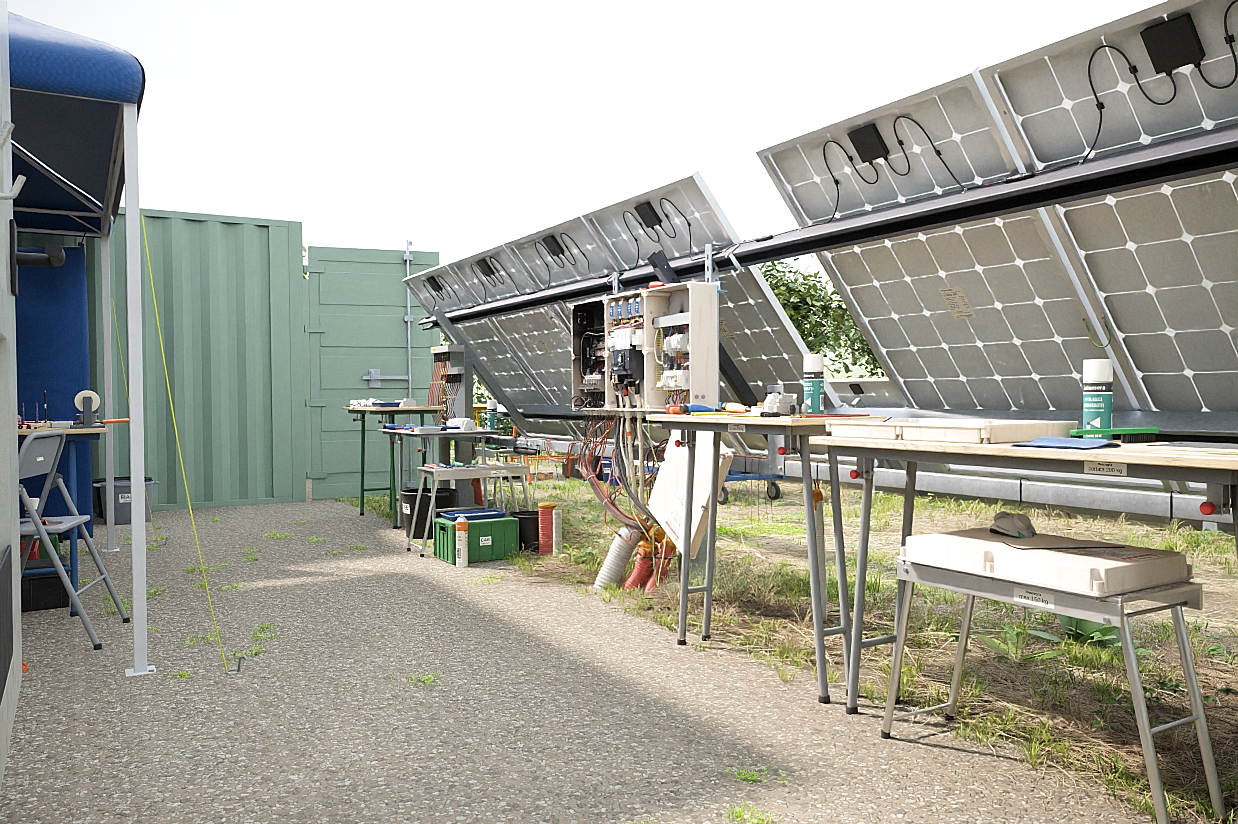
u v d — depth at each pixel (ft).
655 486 13.299
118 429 24.982
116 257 24.920
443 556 17.166
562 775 7.456
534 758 7.810
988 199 9.281
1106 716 8.279
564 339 19.879
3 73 4.047
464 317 22.705
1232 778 7.137
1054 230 9.491
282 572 16.237
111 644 11.599
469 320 21.811
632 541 14.567
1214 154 7.792
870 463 8.466
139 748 8.141
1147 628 11.928
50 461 12.298
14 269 4.207
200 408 25.981
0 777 3.211
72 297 18.382
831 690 9.521
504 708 9.062
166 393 25.539
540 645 11.327
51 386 18.201
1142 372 9.963
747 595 13.201
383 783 7.340
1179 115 7.913
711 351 12.875
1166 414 9.866
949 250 10.687
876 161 10.552
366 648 11.274
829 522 21.006
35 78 9.774
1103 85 8.188
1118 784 7.068
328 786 7.296
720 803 6.922
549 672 10.222
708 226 13.588
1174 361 9.592
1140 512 8.105
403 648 11.256
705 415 10.396
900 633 8.007
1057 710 8.807
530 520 17.695
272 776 7.502
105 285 18.664
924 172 10.185
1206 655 10.705
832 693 9.426
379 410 21.220
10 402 4.018
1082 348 10.305
